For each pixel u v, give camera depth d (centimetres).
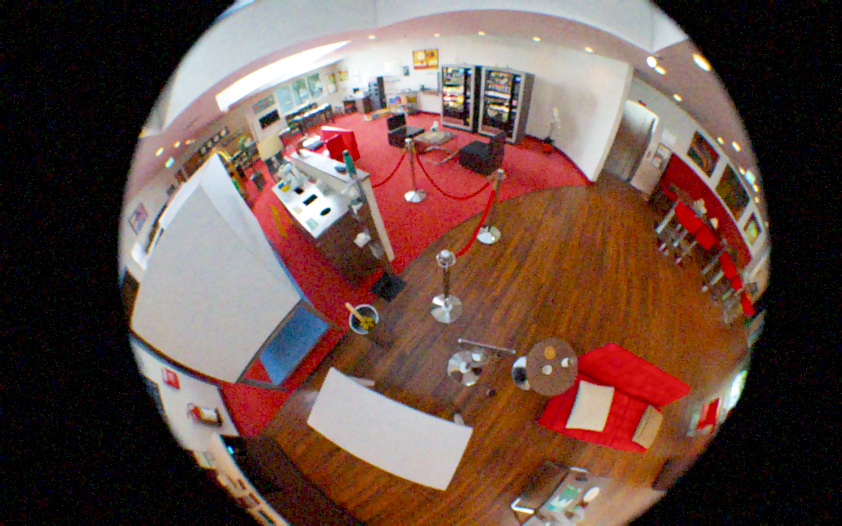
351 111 704.1
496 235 251.8
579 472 81.5
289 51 128.8
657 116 192.3
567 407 104.3
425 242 252.6
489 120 404.0
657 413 65.0
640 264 223.2
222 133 335.0
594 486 46.5
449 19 166.8
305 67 361.6
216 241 55.8
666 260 224.3
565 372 113.4
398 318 195.7
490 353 82.9
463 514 69.8
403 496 84.6
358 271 204.3
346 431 76.5
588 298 199.8
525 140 452.9
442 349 177.2
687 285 187.2
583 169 346.3
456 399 148.9
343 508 60.3
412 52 415.9
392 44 413.4
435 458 70.3
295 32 93.6
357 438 74.7
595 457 87.8
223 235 59.0
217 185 66.5
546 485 81.5
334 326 175.8
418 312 199.6
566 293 205.9
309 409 131.4
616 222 276.8
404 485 93.6
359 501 72.5
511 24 160.5
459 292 212.2
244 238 78.1
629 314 180.4
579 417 89.5
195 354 43.1
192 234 40.8
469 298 207.8
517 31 200.0
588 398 96.3
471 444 122.1
